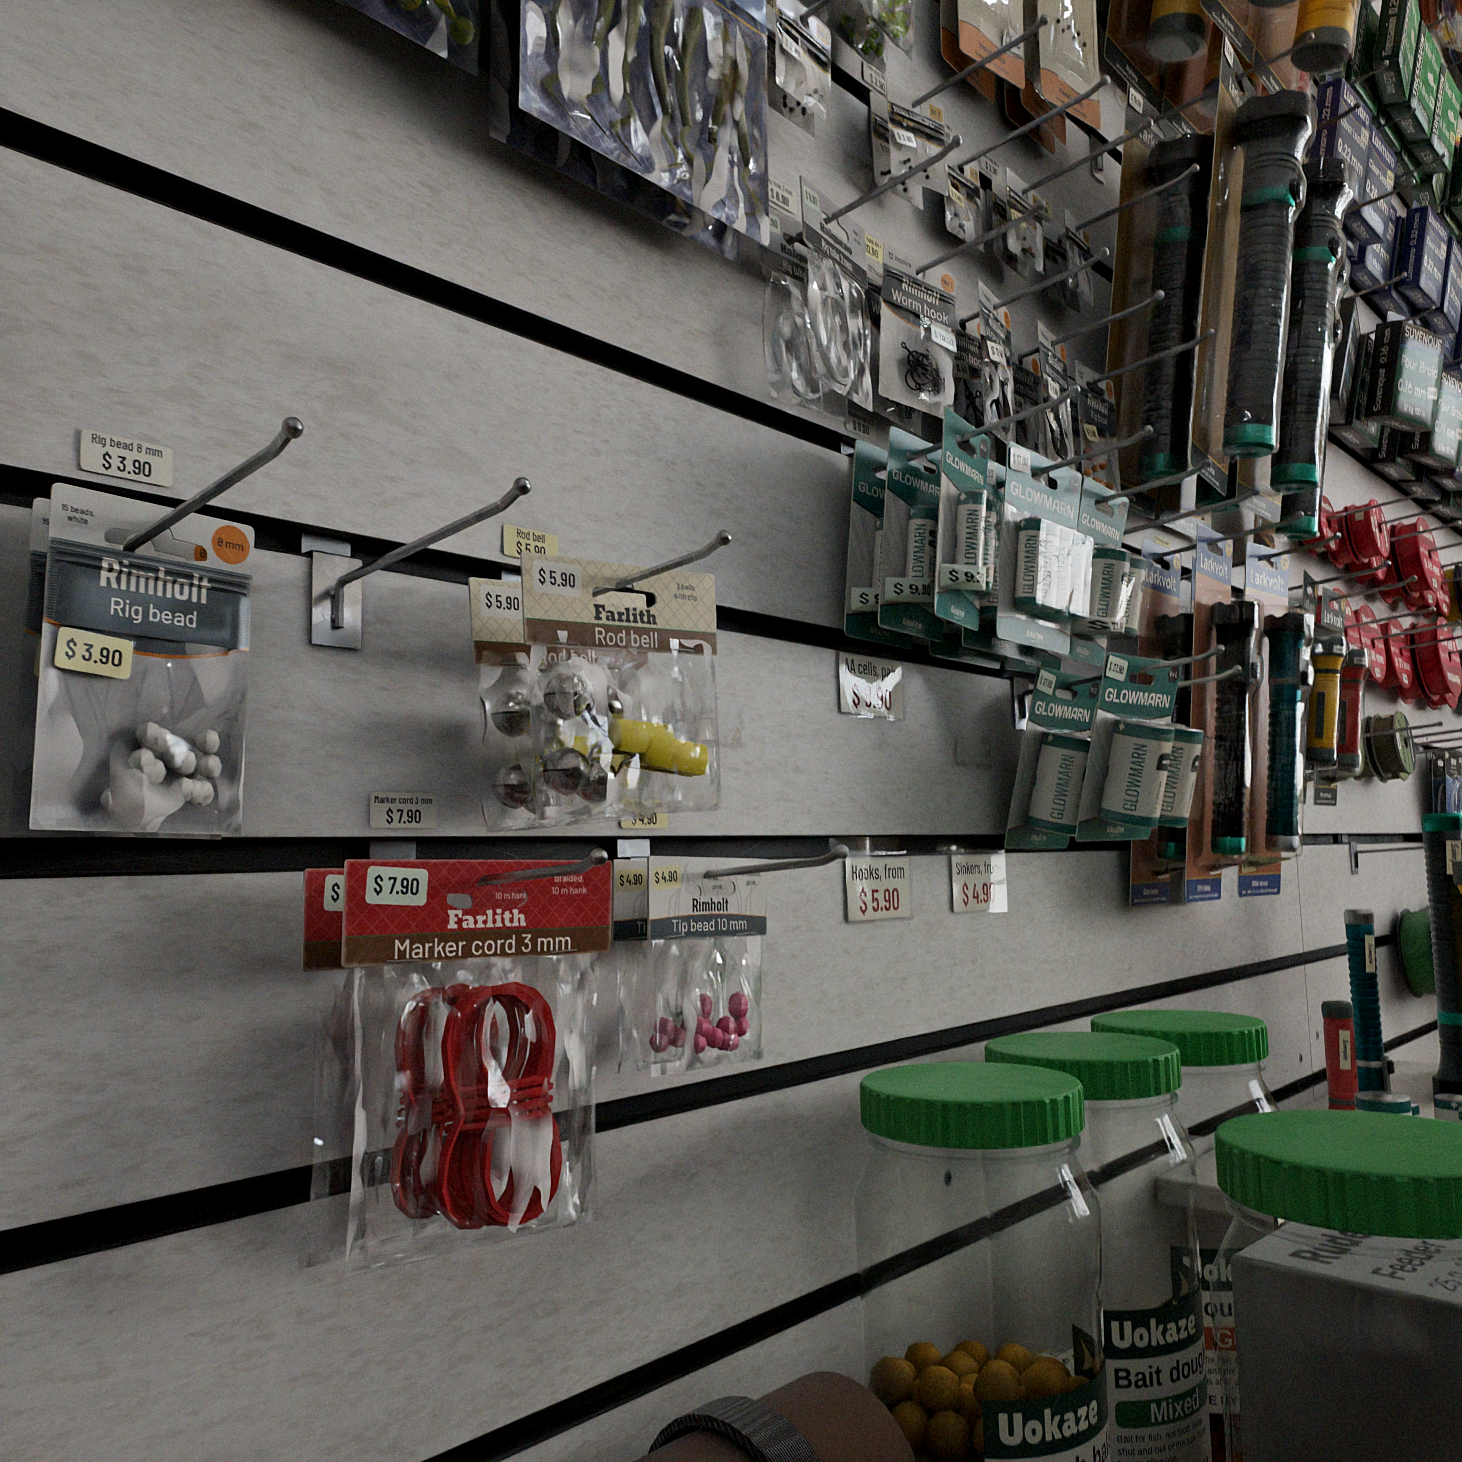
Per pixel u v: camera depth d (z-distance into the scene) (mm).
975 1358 584
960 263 774
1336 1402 508
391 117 467
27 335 364
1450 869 1080
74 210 378
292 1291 398
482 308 507
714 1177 543
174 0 408
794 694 614
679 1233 524
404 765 446
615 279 547
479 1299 449
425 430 466
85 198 380
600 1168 496
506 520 490
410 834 445
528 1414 460
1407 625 1490
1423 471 1462
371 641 440
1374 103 1440
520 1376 459
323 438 434
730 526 590
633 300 555
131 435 384
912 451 639
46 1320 345
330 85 449
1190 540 1011
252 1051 395
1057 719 753
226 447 407
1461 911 1077
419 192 473
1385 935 1354
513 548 490
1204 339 785
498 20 495
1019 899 757
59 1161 351
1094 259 676
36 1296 344
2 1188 340
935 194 759
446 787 458
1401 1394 491
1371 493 1425
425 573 475
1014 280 825
